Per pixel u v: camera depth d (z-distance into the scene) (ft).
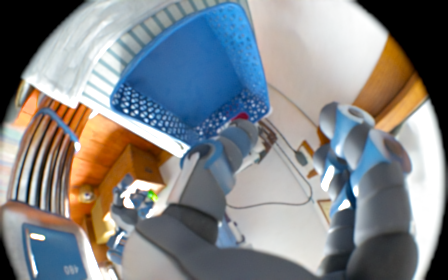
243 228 3.711
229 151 0.224
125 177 0.706
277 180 3.629
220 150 0.207
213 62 0.643
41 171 0.383
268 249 3.377
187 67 0.605
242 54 0.497
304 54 0.701
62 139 0.729
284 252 3.211
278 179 3.624
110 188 3.728
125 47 0.291
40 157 0.347
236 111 1.021
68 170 0.814
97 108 0.486
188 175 0.188
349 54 0.283
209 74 0.727
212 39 0.471
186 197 0.166
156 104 0.723
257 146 1.636
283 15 0.392
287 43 0.733
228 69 0.742
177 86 0.704
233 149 0.227
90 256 0.669
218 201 0.182
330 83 0.722
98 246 4.548
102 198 3.903
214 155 0.204
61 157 0.686
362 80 0.359
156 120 0.614
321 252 2.816
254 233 3.589
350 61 0.330
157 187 4.146
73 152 0.940
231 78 0.834
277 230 3.401
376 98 0.316
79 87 0.272
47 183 0.440
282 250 3.242
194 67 0.626
